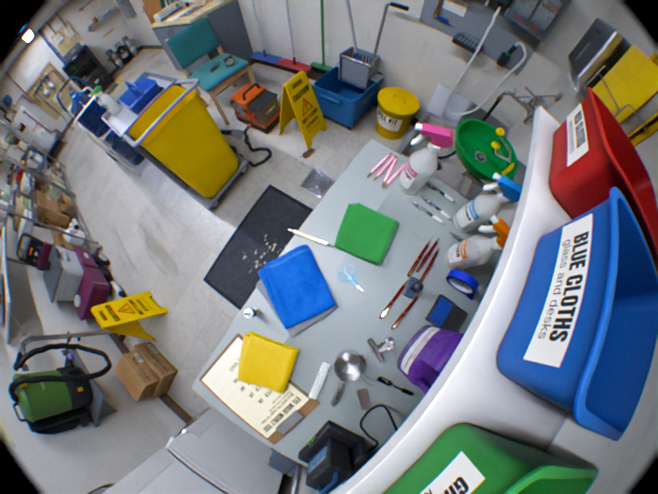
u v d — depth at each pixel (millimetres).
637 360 81
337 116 1627
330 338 608
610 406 89
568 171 184
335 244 629
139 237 1587
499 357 179
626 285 133
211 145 1127
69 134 2003
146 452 699
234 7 1209
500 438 147
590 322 90
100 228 1606
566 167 188
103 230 1601
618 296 154
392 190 698
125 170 1738
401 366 544
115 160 1697
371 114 1828
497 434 167
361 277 643
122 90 2099
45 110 1226
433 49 1041
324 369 581
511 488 56
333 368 591
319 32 1338
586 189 166
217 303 1492
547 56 563
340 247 630
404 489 136
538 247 203
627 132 168
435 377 464
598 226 112
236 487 538
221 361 584
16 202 686
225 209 1634
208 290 1510
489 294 213
